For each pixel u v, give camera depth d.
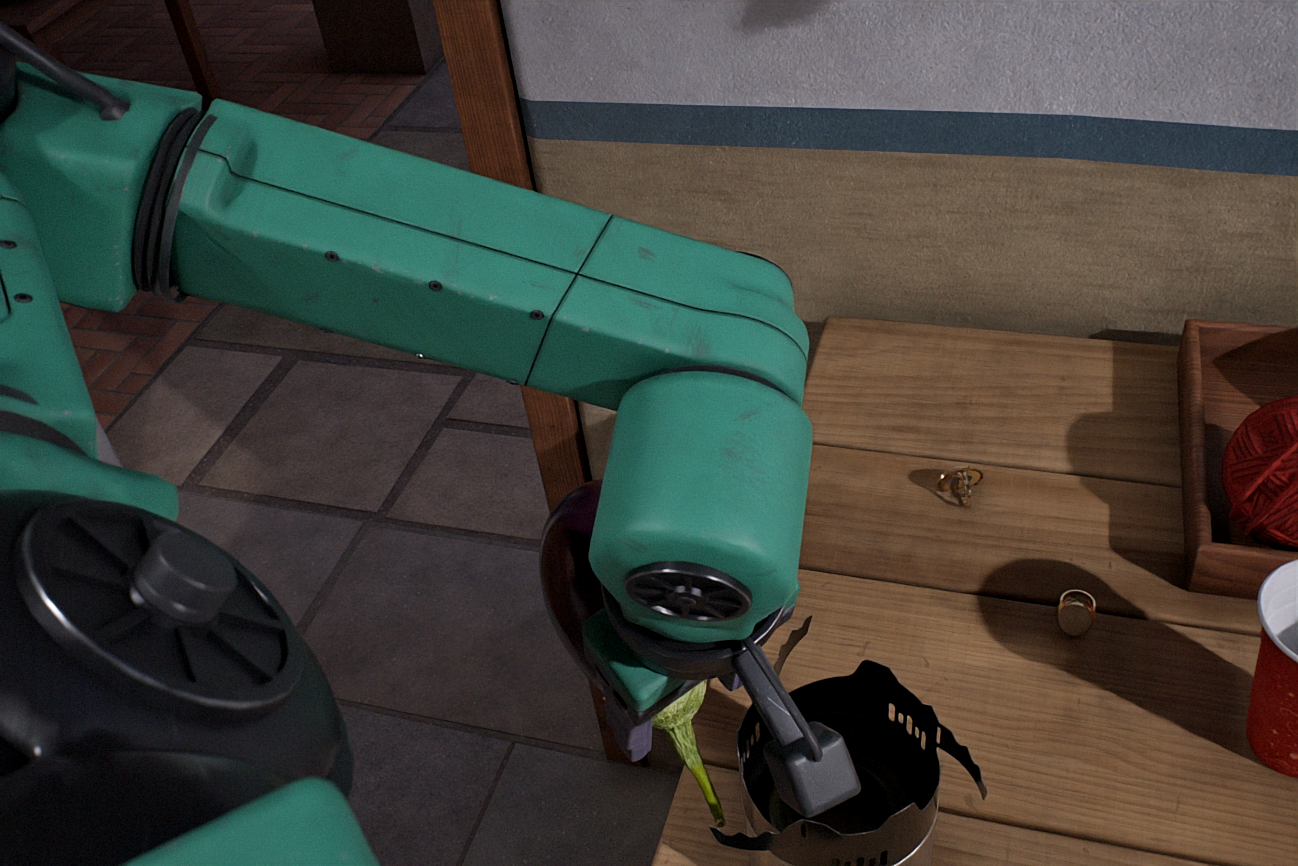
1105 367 0.923
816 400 0.937
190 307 2.613
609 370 0.416
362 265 0.387
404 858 1.561
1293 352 0.876
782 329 0.412
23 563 0.192
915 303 1.005
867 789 0.647
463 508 2.036
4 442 0.237
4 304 0.283
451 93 3.240
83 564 0.203
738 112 0.941
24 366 0.268
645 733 0.562
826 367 0.965
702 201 1.005
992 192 0.918
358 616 1.885
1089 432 0.873
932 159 0.916
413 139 3.067
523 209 0.410
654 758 1.601
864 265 0.997
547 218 0.411
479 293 0.392
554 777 1.624
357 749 1.698
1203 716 0.689
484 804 1.608
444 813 1.604
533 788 1.615
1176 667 0.716
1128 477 0.838
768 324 0.410
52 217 0.370
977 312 0.992
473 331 0.410
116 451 2.272
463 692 1.749
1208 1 0.780
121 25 3.974
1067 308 0.962
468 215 0.404
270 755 0.200
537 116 1.000
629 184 1.016
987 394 0.918
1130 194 0.884
